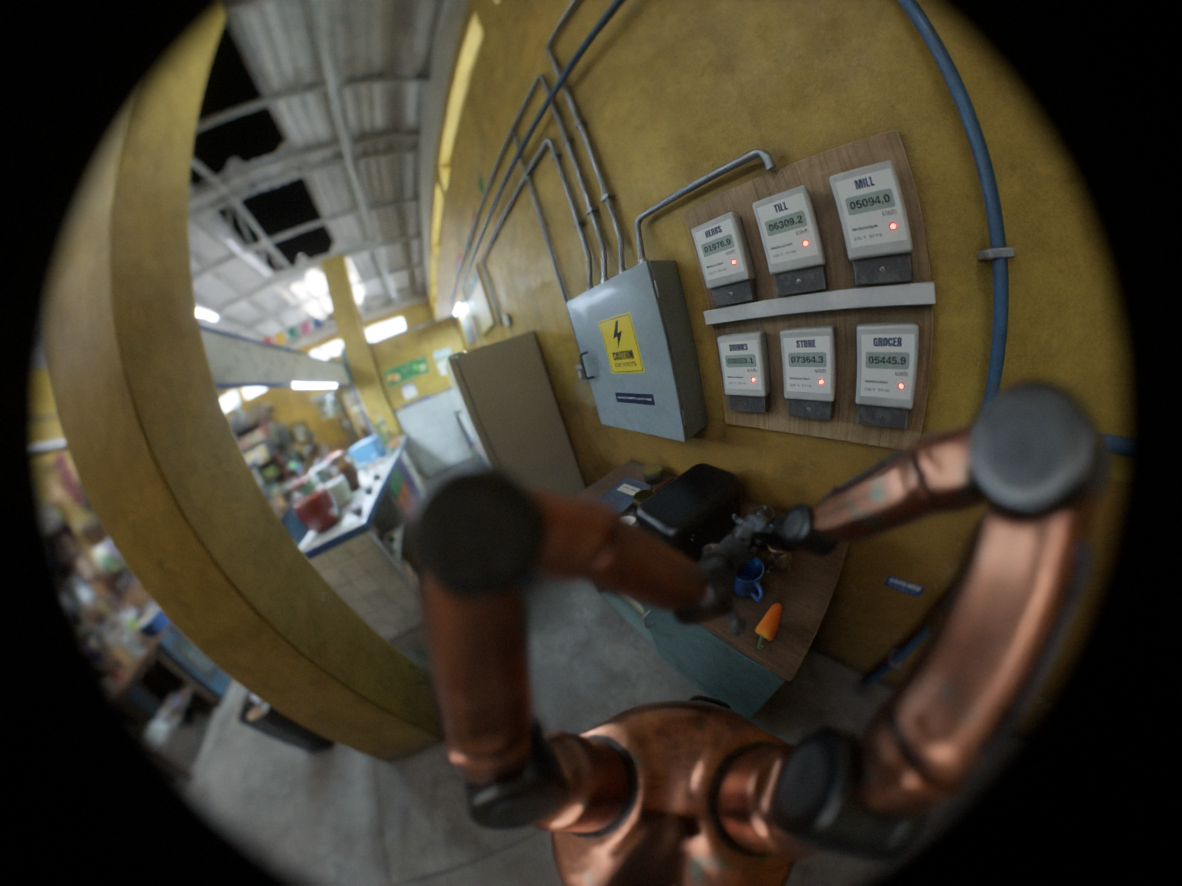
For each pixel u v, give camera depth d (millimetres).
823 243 350
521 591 175
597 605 1338
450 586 132
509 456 1670
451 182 1910
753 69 229
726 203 471
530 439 1740
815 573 454
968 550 61
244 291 2640
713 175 439
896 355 288
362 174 2397
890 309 293
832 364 407
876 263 265
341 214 2797
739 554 359
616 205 743
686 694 733
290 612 437
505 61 658
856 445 449
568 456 1919
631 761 182
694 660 601
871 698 350
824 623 609
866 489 191
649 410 865
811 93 192
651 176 591
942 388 249
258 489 547
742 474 793
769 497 724
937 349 241
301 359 1792
